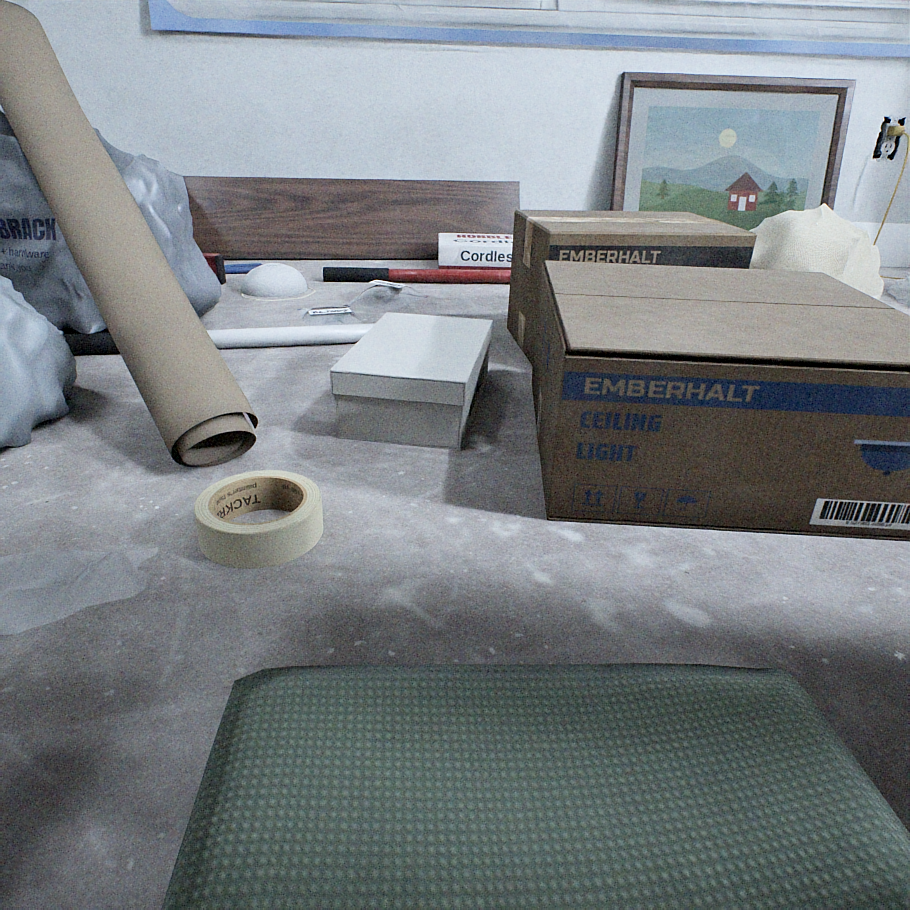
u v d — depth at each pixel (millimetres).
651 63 1585
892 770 390
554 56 1577
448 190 1660
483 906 247
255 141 1653
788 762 296
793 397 550
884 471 576
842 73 1599
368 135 1649
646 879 258
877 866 254
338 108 1622
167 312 726
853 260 1274
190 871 247
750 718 317
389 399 727
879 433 560
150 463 694
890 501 589
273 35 1552
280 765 282
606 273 801
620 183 1646
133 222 806
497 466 711
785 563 571
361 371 717
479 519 618
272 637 472
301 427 783
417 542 582
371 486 666
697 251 925
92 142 888
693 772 297
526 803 283
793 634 491
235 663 449
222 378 696
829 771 290
